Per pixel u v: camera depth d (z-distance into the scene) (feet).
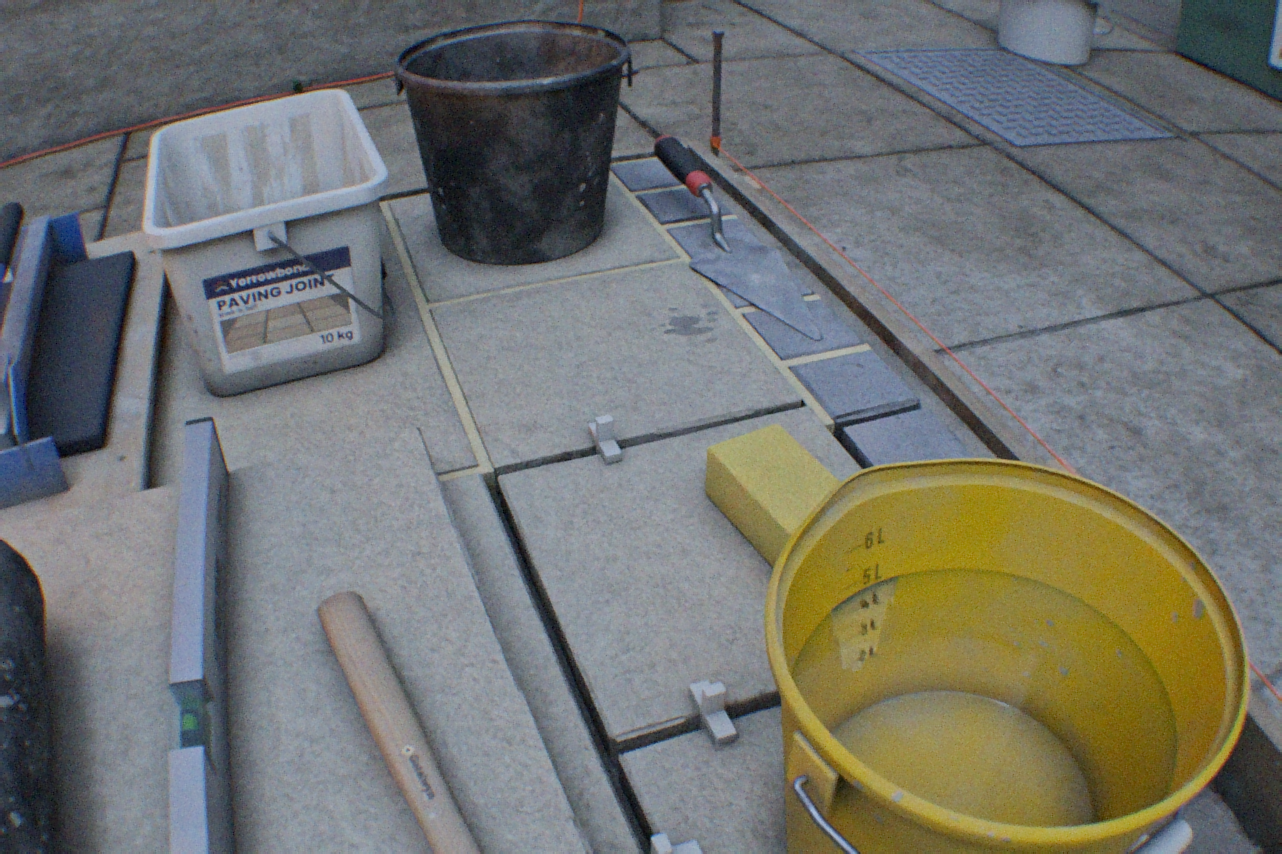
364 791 1.911
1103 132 6.629
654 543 2.782
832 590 1.905
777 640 1.552
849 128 6.379
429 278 3.946
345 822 1.851
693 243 4.153
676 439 3.140
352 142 3.580
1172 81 7.931
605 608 2.596
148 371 3.238
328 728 2.032
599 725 2.375
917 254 4.980
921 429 3.179
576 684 2.548
